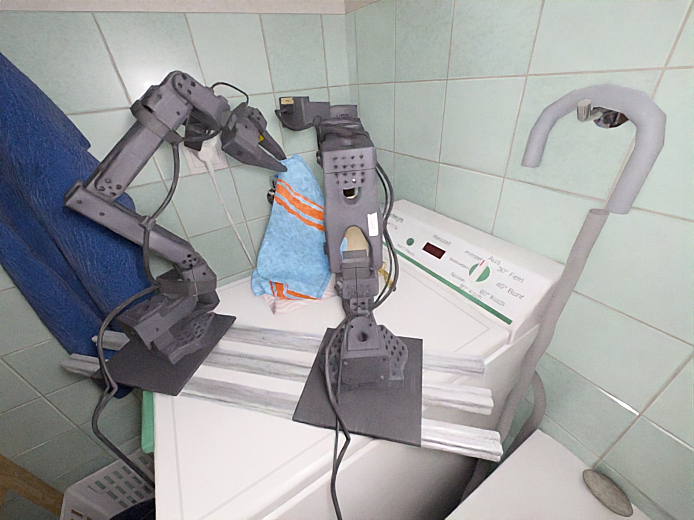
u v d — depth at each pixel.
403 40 0.576
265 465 0.295
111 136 0.575
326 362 0.276
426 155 0.627
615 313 0.418
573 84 0.371
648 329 0.390
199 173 0.687
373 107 0.723
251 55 0.638
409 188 0.710
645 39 0.306
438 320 0.447
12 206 0.496
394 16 0.575
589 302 0.443
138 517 0.944
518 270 0.450
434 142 0.596
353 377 0.299
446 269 0.528
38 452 0.772
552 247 0.463
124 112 0.570
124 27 0.521
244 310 0.502
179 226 0.713
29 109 0.431
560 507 0.495
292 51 0.676
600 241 0.404
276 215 0.484
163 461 0.305
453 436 0.285
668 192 0.330
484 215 0.552
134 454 0.914
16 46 0.467
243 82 0.652
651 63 0.308
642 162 0.303
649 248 0.361
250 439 0.318
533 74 0.406
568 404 0.534
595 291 0.431
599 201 0.390
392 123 0.684
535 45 0.391
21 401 0.697
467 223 0.594
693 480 0.404
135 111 0.294
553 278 0.420
